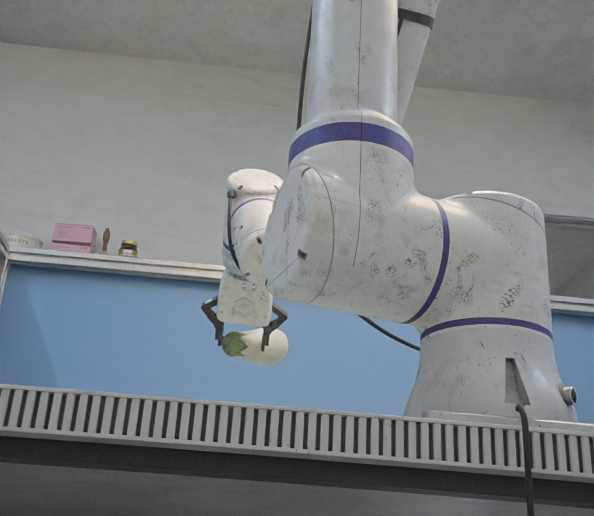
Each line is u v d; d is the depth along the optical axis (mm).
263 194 1345
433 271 915
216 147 3207
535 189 3258
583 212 3213
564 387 904
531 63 3222
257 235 1236
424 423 802
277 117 3287
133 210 3069
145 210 3073
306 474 812
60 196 3065
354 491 1146
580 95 3396
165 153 3177
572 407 904
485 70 3279
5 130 3155
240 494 1259
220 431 782
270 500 1305
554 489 828
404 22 1249
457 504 1199
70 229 2916
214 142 3215
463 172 3261
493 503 1162
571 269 5041
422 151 3283
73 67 3295
